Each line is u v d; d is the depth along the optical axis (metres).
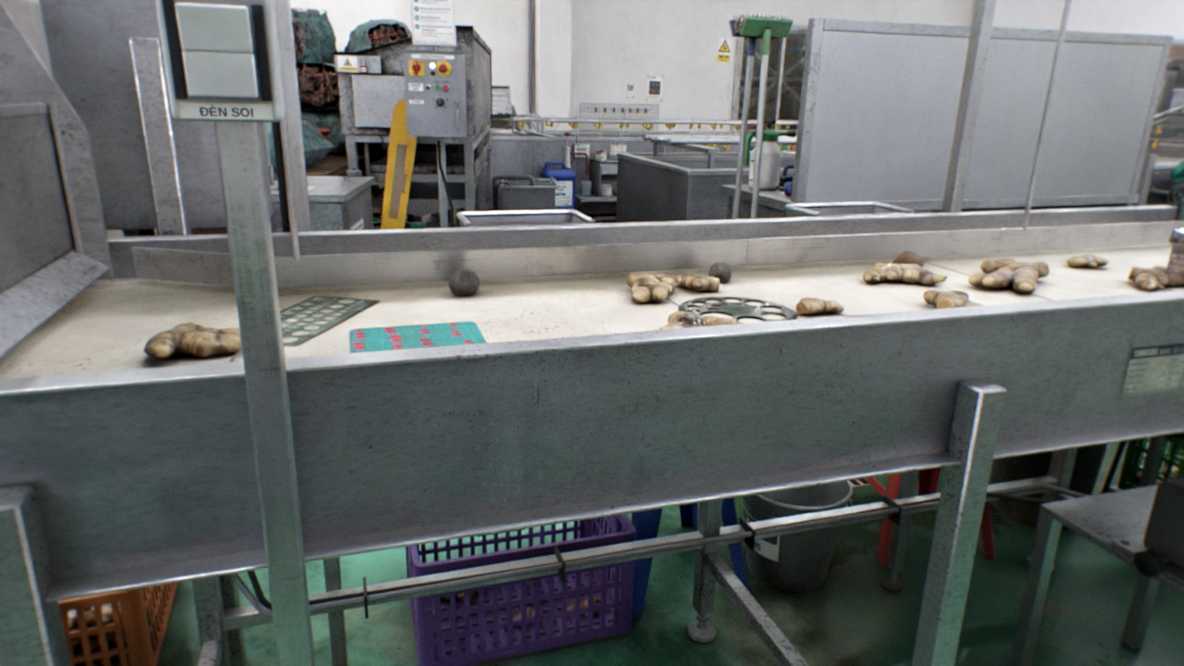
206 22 0.525
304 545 0.774
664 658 1.782
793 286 1.292
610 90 9.743
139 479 0.711
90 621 1.610
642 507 0.859
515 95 9.402
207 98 0.549
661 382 0.852
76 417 0.679
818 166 2.865
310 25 5.378
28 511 0.667
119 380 0.659
